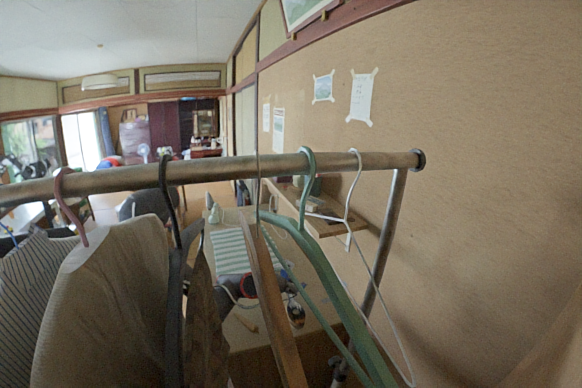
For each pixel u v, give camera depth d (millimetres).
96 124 4720
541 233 246
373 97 623
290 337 171
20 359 114
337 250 924
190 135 6167
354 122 730
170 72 3672
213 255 1135
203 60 3619
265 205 1746
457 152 403
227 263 1069
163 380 251
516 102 264
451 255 435
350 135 761
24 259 155
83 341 138
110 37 1724
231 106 3503
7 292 125
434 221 479
